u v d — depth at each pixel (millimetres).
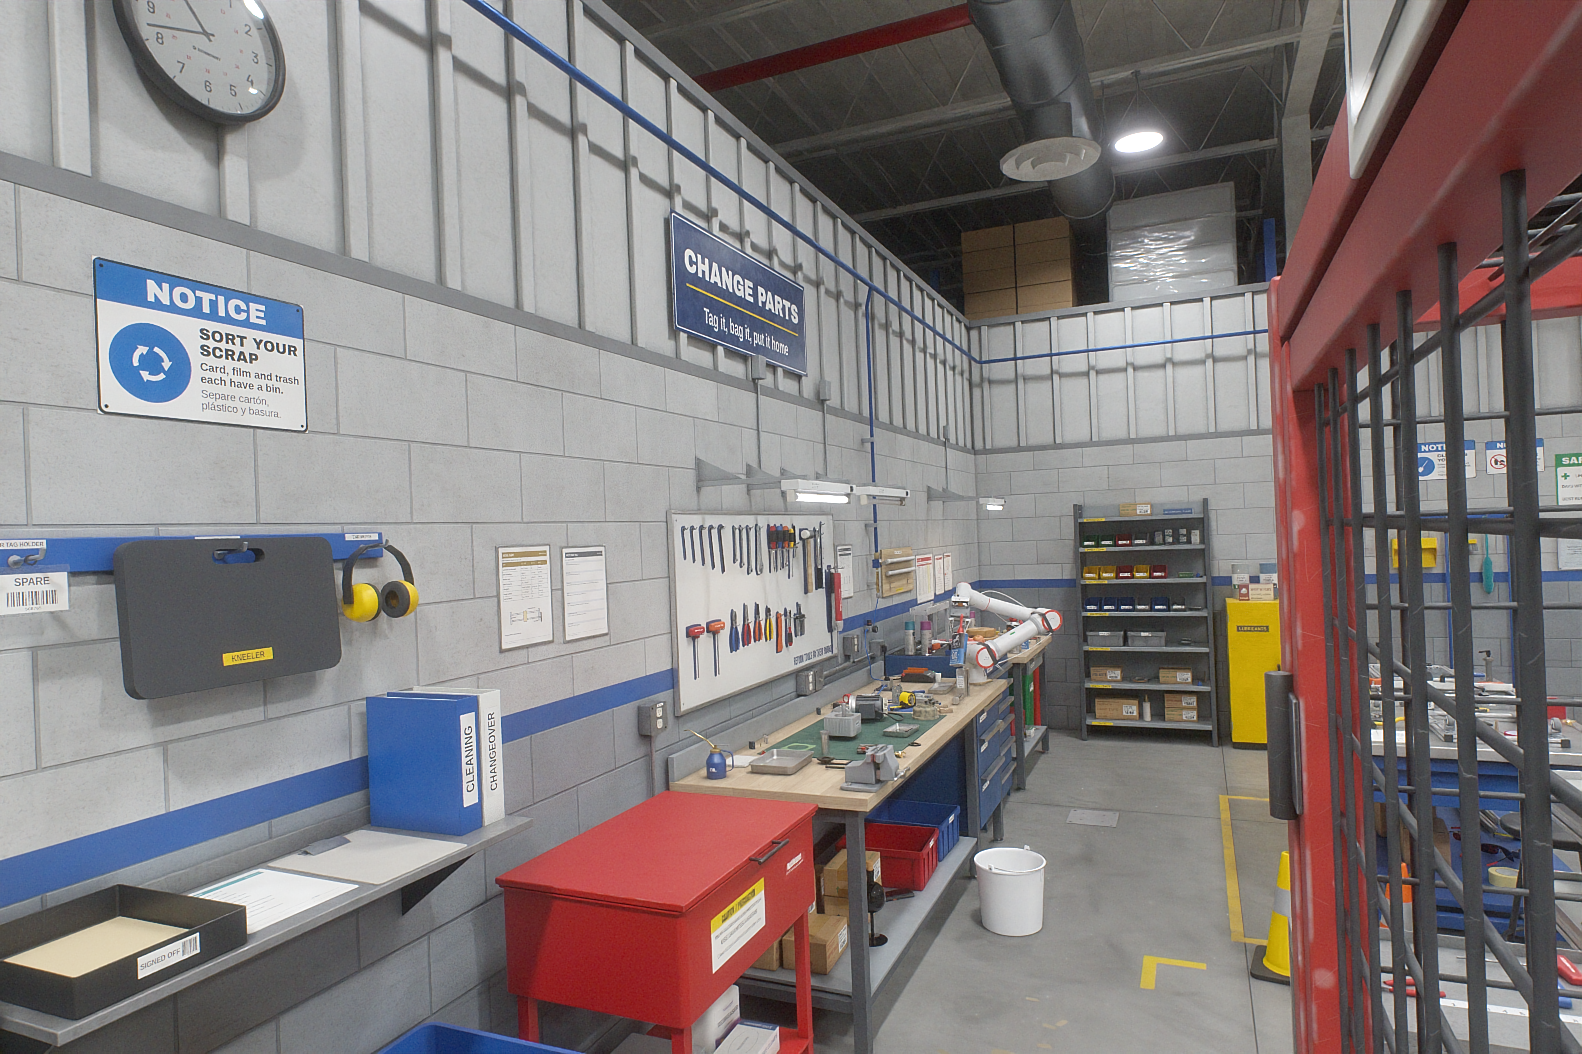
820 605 4655
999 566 8067
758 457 4096
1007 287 8367
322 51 2118
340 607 2073
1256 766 6469
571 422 2870
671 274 3519
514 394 2633
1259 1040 3090
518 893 2327
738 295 3976
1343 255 303
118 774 1637
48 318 1563
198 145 1843
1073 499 7808
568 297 2928
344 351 2108
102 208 1648
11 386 1510
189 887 1731
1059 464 7850
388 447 2213
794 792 3081
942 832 4298
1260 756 6734
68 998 1256
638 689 3156
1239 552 7304
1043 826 5364
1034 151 5755
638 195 3279
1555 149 164
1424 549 6780
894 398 6022
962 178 10741
